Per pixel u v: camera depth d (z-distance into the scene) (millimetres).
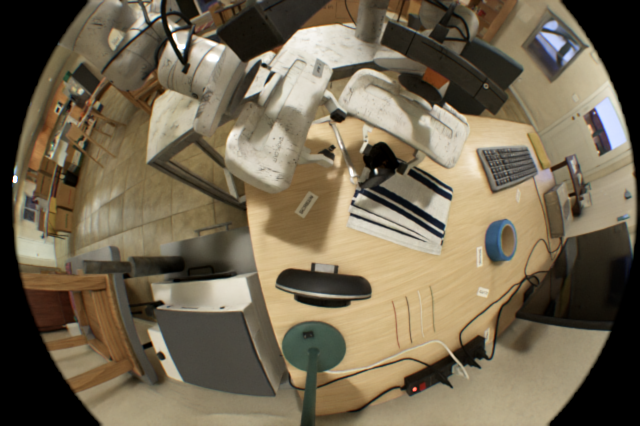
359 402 239
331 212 334
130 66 66
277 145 163
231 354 256
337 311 295
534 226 332
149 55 79
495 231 294
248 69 126
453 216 336
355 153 361
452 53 82
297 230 326
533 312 141
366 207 328
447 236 326
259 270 309
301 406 293
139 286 910
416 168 342
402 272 311
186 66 99
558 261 185
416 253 319
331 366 253
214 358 249
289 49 169
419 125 210
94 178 1129
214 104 107
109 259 283
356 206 332
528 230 329
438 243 311
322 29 450
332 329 273
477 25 101
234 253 447
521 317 165
